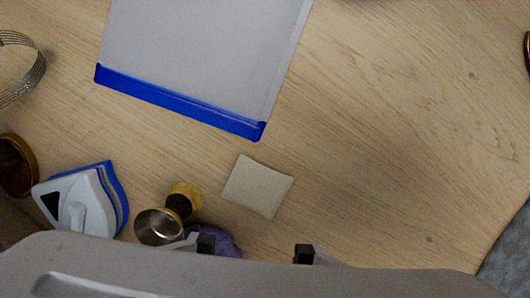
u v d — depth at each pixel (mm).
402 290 104
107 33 322
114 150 366
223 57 310
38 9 323
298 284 106
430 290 104
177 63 318
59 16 323
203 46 309
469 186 325
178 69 320
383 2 281
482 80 289
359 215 352
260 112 329
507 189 319
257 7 293
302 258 158
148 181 372
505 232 330
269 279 108
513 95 287
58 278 88
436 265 360
